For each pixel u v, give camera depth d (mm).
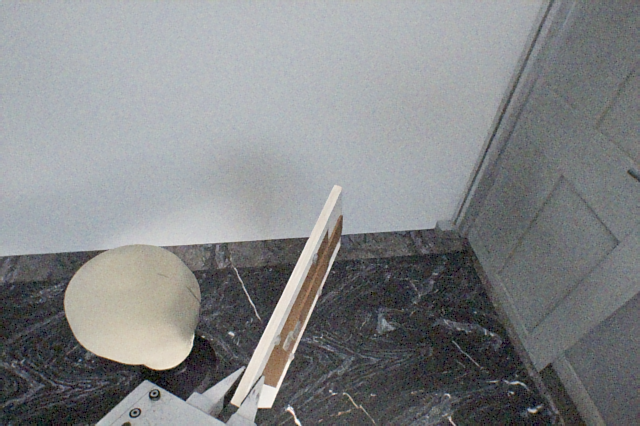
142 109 626
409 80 640
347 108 668
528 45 603
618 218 961
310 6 537
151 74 584
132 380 657
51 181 714
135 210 793
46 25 517
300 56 589
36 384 647
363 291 806
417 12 558
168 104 625
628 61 917
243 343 713
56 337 712
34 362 675
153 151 690
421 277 836
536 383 667
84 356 686
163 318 444
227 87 614
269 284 814
